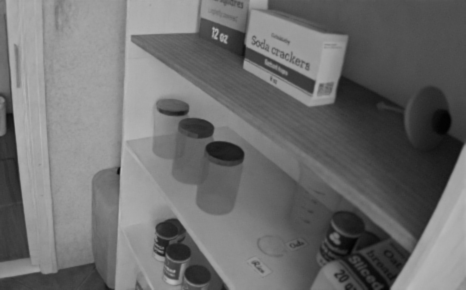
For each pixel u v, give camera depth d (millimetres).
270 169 1044
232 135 1228
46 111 1352
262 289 659
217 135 1226
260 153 1125
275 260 727
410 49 608
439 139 471
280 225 826
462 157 254
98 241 1497
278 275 689
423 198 373
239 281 681
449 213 267
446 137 524
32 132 1353
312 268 698
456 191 260
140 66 1093
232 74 761
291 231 806
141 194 1299
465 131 503
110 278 1485
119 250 1385
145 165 1056
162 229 1167
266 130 555
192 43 977
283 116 583
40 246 1594
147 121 1180
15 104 1346
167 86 1150
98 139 1470
